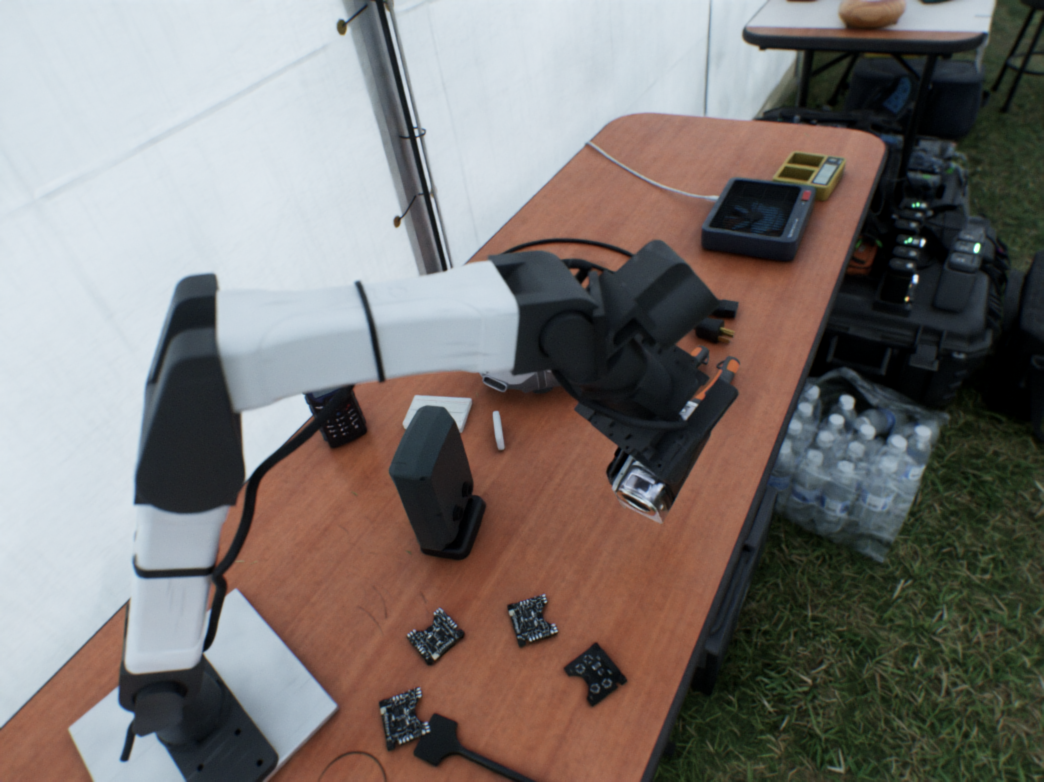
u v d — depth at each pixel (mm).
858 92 2766
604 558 713
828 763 1166
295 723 621
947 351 1527
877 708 1218
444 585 717
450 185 1137
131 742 584
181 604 497
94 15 602
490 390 932
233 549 479
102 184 649
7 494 648
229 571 771
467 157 1159
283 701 638
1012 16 3625
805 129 1375
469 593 706
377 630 690
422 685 640
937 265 1653
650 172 1331
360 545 772
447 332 420
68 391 673
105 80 625
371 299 411
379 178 986
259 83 771
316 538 788
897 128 1698
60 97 597
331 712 625
